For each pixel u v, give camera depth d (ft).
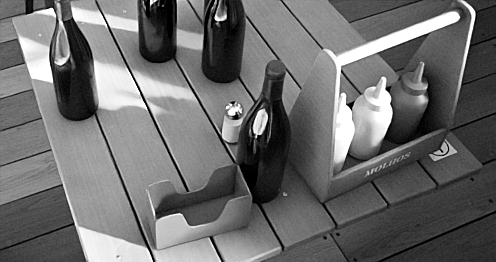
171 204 3.239
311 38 4.239
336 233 5.676
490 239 5.575
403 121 3.379
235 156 3.533
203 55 3.902
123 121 3.757
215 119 3.741
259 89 3.908
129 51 4.212
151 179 3.440
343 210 3.251
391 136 3.493
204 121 3.732
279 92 2.811
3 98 7.110
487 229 5.649
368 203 3.276
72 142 3.653
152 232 3.143
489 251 5.492
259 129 2.934
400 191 3.322
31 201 6.057
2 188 6.180
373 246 5.569
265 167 3.054
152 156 3.556
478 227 5.667
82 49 3.433
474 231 5.639
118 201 3.343
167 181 3.083
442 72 3.276
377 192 3.324
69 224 5.858
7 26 8.017
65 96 3.609
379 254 5.510
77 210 3.312
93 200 3.354
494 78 7.019
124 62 4.140
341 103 3.083
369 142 3.331
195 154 3.554
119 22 4.440
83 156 3.574
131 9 4.543
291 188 3.362
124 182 3.436
